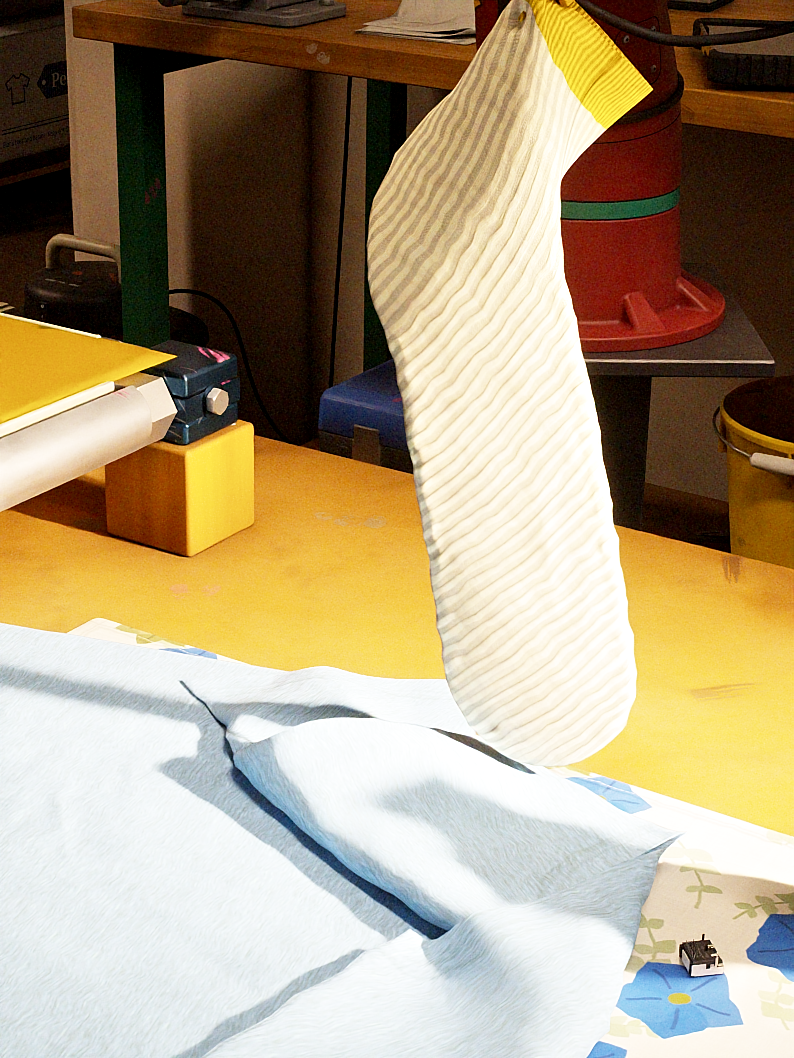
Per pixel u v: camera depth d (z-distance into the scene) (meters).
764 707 1.004
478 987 0.770
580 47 0.827
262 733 0.948
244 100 3.268
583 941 0.781
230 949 0.805
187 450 1.132
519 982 0.763
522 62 0.819
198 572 1.136
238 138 3.289
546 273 0.844
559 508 0.875
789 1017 0.776
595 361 1.403
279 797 0.891
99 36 2.593
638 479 1.511
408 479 1.268
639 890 0.830
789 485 2.506
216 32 2.496
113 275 3.142
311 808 0.875
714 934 0.824
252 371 3.439
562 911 0.804
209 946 0.807
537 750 0.918
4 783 0.918
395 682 1.015
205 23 2.505
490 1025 0.750
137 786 0.918
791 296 2.967
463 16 2.481
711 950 0.802
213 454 1.148
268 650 1.050
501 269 0.844
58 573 1.132
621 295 1.439
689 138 2.976
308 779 0.889
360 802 0.878
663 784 0.934
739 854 0.879
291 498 1.236
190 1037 0.754
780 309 2.983
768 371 1.409
